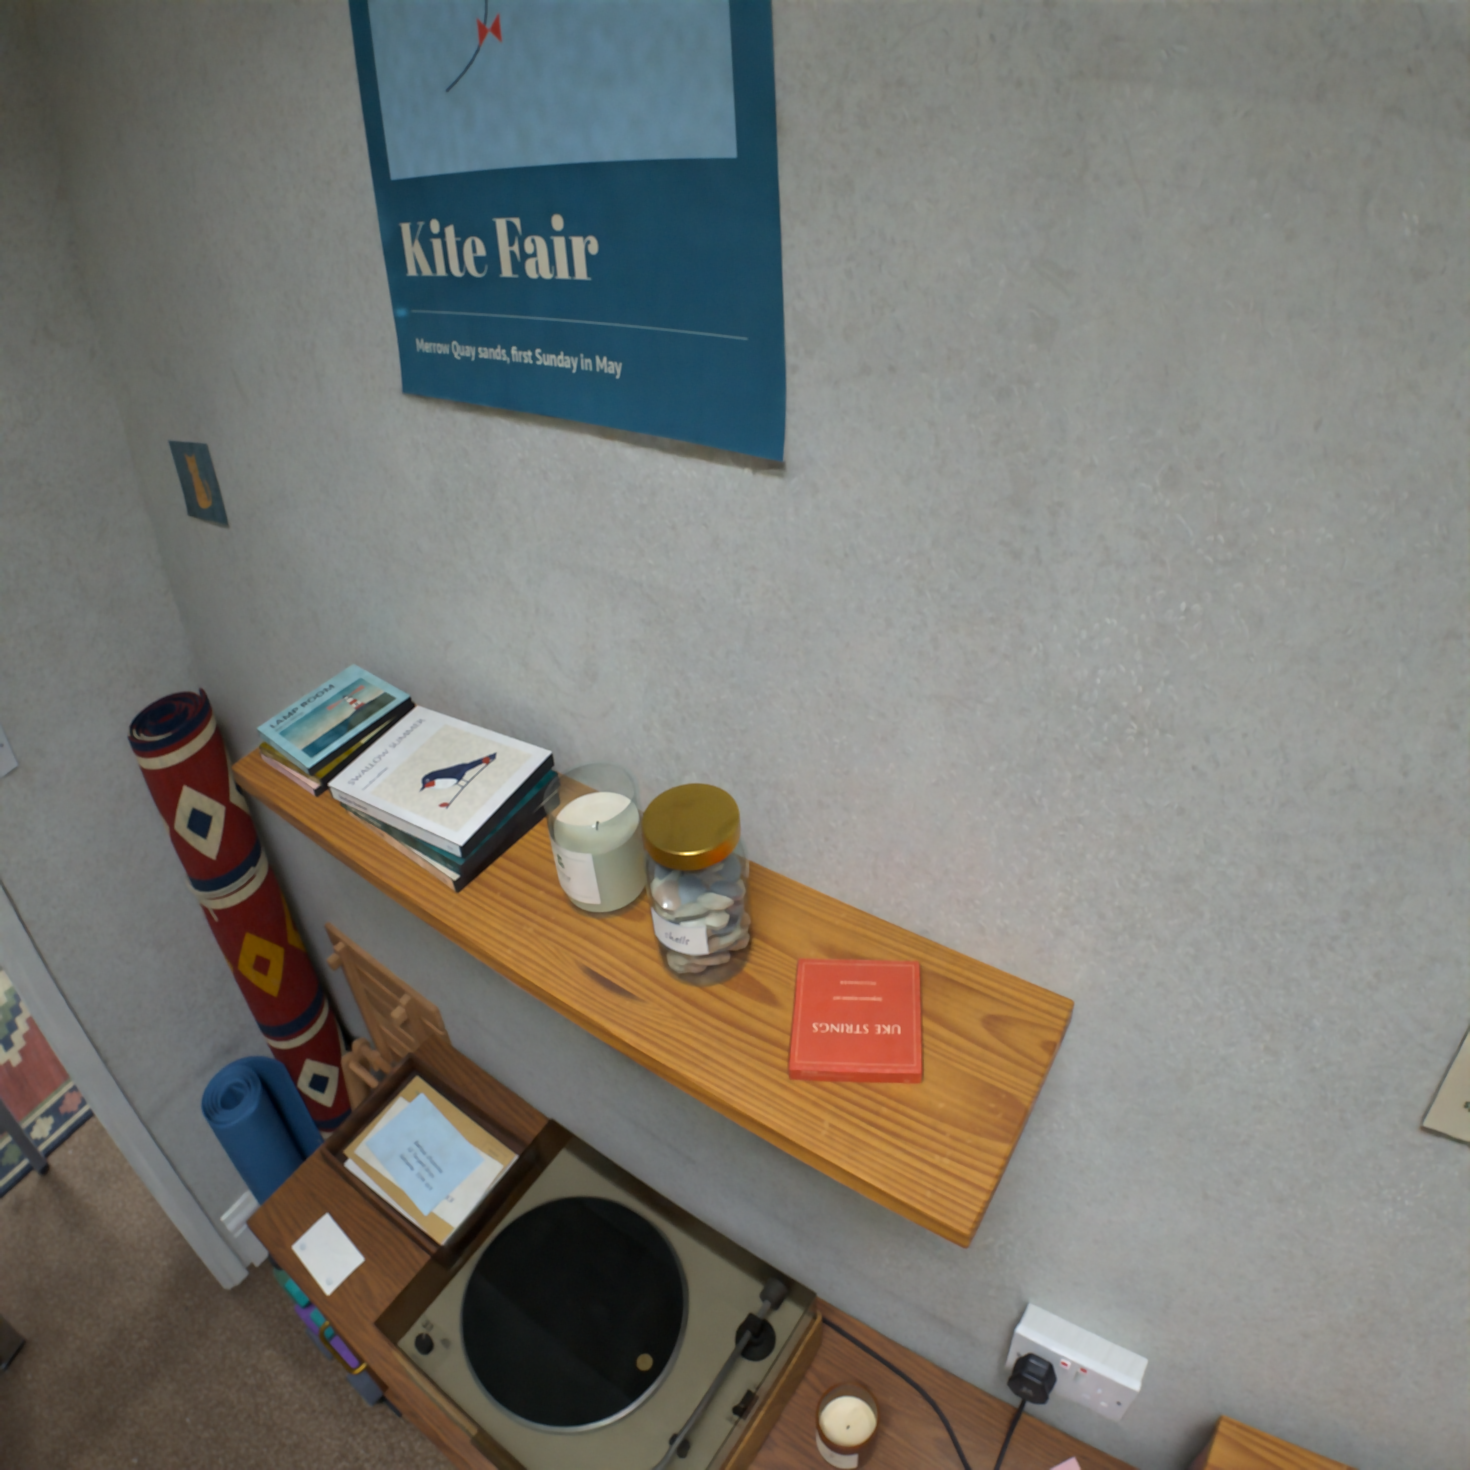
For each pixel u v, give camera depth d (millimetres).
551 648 865
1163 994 630
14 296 1092
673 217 581
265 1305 1781
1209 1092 642
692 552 709
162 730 1358
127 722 1424
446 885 826
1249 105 369
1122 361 465
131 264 1065
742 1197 1158
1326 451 420
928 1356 1087
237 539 1189
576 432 724
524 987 752
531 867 839
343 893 1533
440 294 739
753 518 661
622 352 657
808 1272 1157
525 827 872
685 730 805
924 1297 1019
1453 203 332
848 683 678
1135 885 606
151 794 1389
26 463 1177
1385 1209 584
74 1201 1945
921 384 541
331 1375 1667
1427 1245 572
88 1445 1472
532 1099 1431
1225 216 400
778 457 613
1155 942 616
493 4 577
